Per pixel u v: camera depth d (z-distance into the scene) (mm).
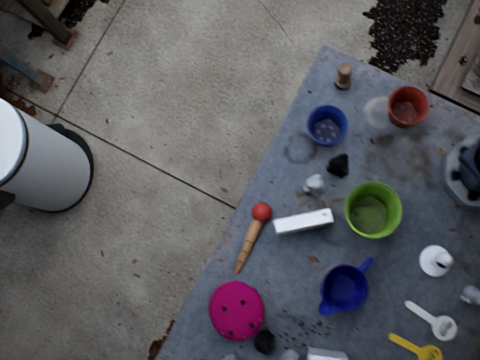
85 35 2405
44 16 2165
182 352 1285
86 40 2400
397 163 1309
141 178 2264
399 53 2239
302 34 2299
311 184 1215
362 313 1257
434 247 1259
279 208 1319
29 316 2213
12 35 2446
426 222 1278
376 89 1345
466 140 1253
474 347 1217
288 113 1358
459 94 1442
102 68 2368
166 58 2344
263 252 1306
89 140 2317
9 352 2195
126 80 2346
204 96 2296
